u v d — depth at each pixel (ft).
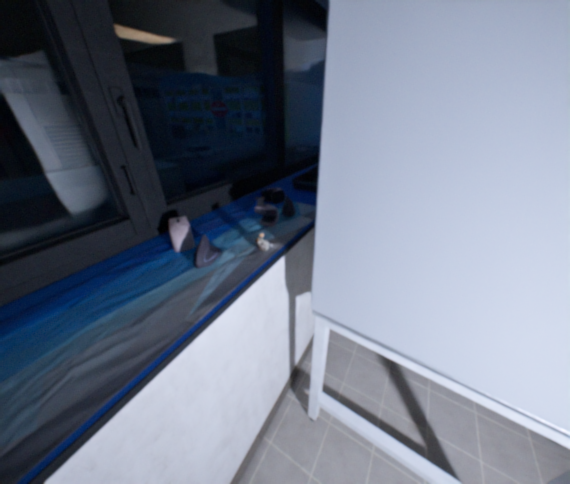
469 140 1.153
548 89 0.951
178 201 2.818
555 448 3.311
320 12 4.620
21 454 1.007
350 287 1.978
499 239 1.257
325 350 2.776
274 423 3.582
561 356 1.328
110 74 1.920
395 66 1.191
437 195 1.331
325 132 1.535
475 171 1.191
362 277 1.865
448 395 3.925
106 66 1.885
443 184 1.292
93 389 1.239
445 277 1.502
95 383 1.266
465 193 1.254
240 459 2.951
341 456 3.241
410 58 1.146
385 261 1.691
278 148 4.382
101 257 2.281
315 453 3.269
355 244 1.771
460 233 1.348
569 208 1.061
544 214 1.116
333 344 4.778
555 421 1.501
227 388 2.221
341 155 1.541
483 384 1.673
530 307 1.311
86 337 1.522
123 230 2.332
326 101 1.449
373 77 1.262
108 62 1.890
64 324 1.614
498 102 1.044
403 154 1.338
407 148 1.315
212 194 3.238
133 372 1.319
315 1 4.377
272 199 3.555
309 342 4.537
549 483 1.906
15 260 1.729
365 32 1.200
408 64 1.160
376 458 3.221
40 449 1.021
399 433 3.468
